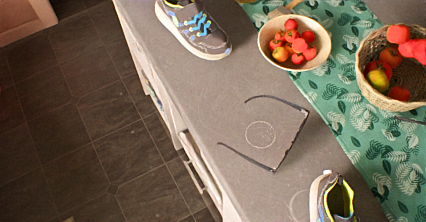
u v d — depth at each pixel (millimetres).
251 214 716
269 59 830
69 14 2180
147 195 1672
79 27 2130
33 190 1693
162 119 1843
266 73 861
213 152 776
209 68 871
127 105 1885
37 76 1983
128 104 1887
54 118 1862
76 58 2029
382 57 831
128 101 1895
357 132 787
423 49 750
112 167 1736
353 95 828
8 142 1808
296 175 749
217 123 806
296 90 838
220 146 782
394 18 930
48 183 1707
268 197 730
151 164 1738
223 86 848
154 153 1763
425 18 929
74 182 1707
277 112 814
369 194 726
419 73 851
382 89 758
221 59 882
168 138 1796
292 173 751
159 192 1677
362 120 799
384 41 844
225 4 961
